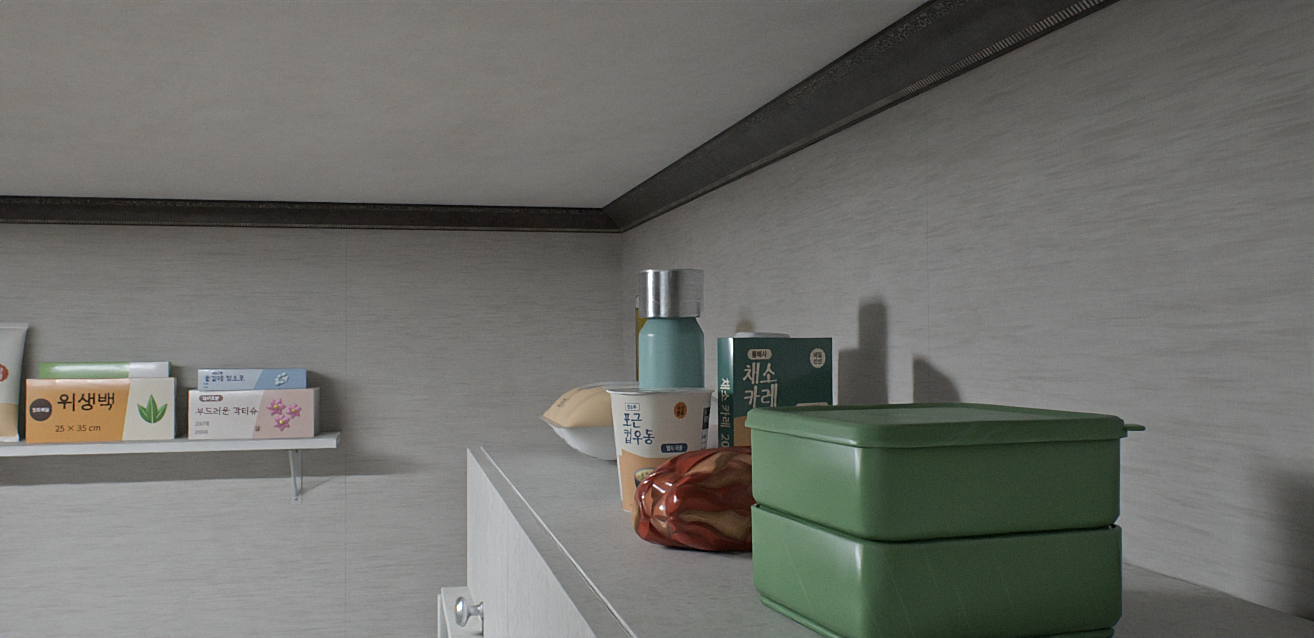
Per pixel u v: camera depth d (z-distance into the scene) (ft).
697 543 2.628
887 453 1.747
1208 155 2.375
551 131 5.226
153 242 7.765
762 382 3.447
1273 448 2.198
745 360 3.407
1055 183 2.925
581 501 3.517
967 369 3.372
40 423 7.156
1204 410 2.386
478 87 4.306
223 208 7.762
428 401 8.145
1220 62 2.341
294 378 7.478
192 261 7.818
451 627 4.487
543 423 8.325
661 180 6.595
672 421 3.194
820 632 1.910
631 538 2.861
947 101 3.497
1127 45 2.638
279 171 6.420
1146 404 2.570
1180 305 2.459
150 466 7.720
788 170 4.907
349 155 5.876
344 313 8.033
